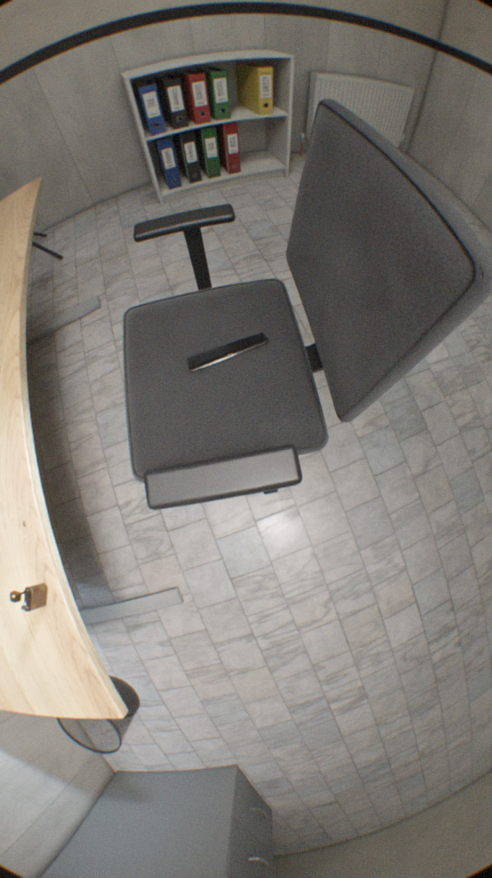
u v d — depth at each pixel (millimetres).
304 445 683
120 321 1297
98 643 987
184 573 1052
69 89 665
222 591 1033
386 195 254
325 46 699
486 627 919
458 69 551
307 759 821
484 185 1207
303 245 529
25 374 465
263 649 975
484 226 1444
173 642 989
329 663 948
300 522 1080
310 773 793
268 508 1095
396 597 995
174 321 754
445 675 883
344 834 592
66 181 1263
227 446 674
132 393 720
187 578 1048
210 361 714
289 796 749
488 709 785
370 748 813
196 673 956
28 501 395
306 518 1082
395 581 1010
